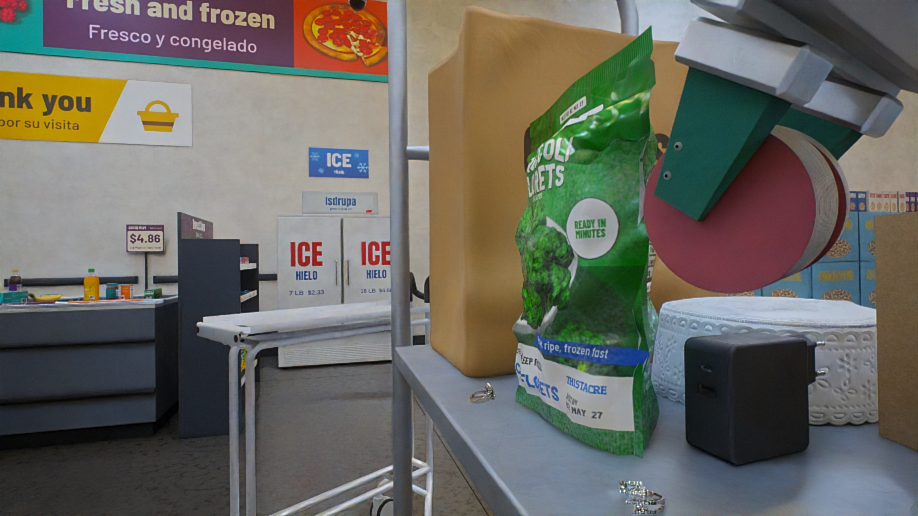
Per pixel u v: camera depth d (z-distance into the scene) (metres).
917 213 0.282
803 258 0.133
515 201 0.493
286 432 3.142
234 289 3.138
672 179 0.147
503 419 0.352
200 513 2.143
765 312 0.363
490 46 0.480
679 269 0.160
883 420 0.307
